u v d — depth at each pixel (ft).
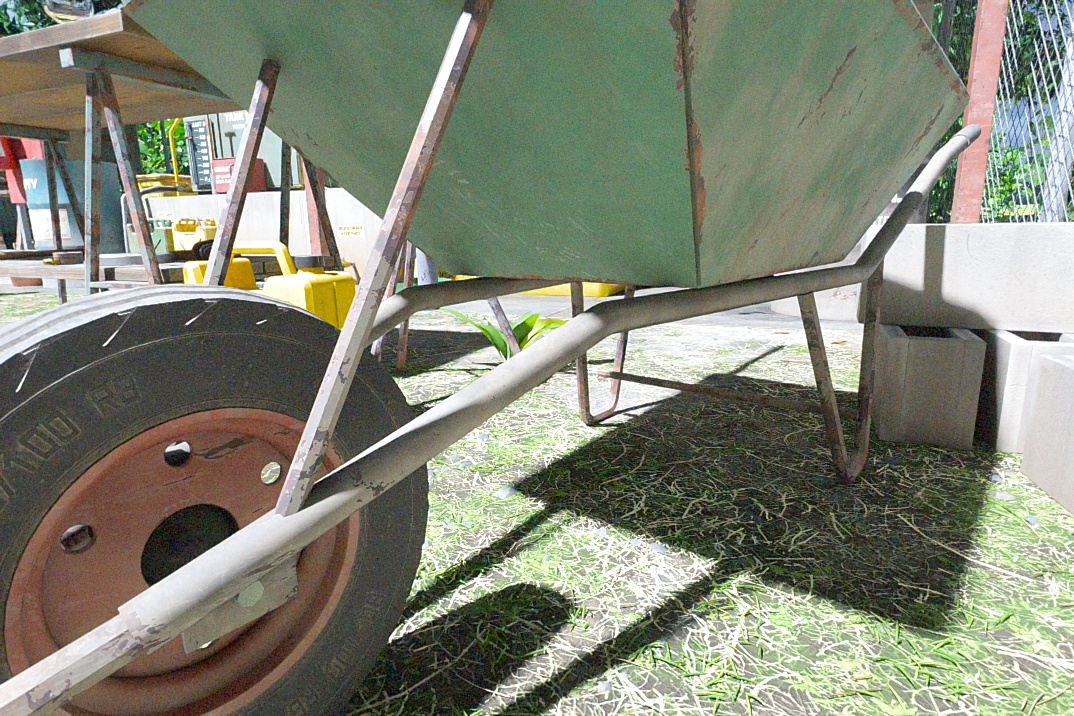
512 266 2.258
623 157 1.500
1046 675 1.726
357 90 1.713
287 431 1.413
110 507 1.207
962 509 2.717
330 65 1.665
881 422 3.558
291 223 12.646
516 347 4.739
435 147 1.197
